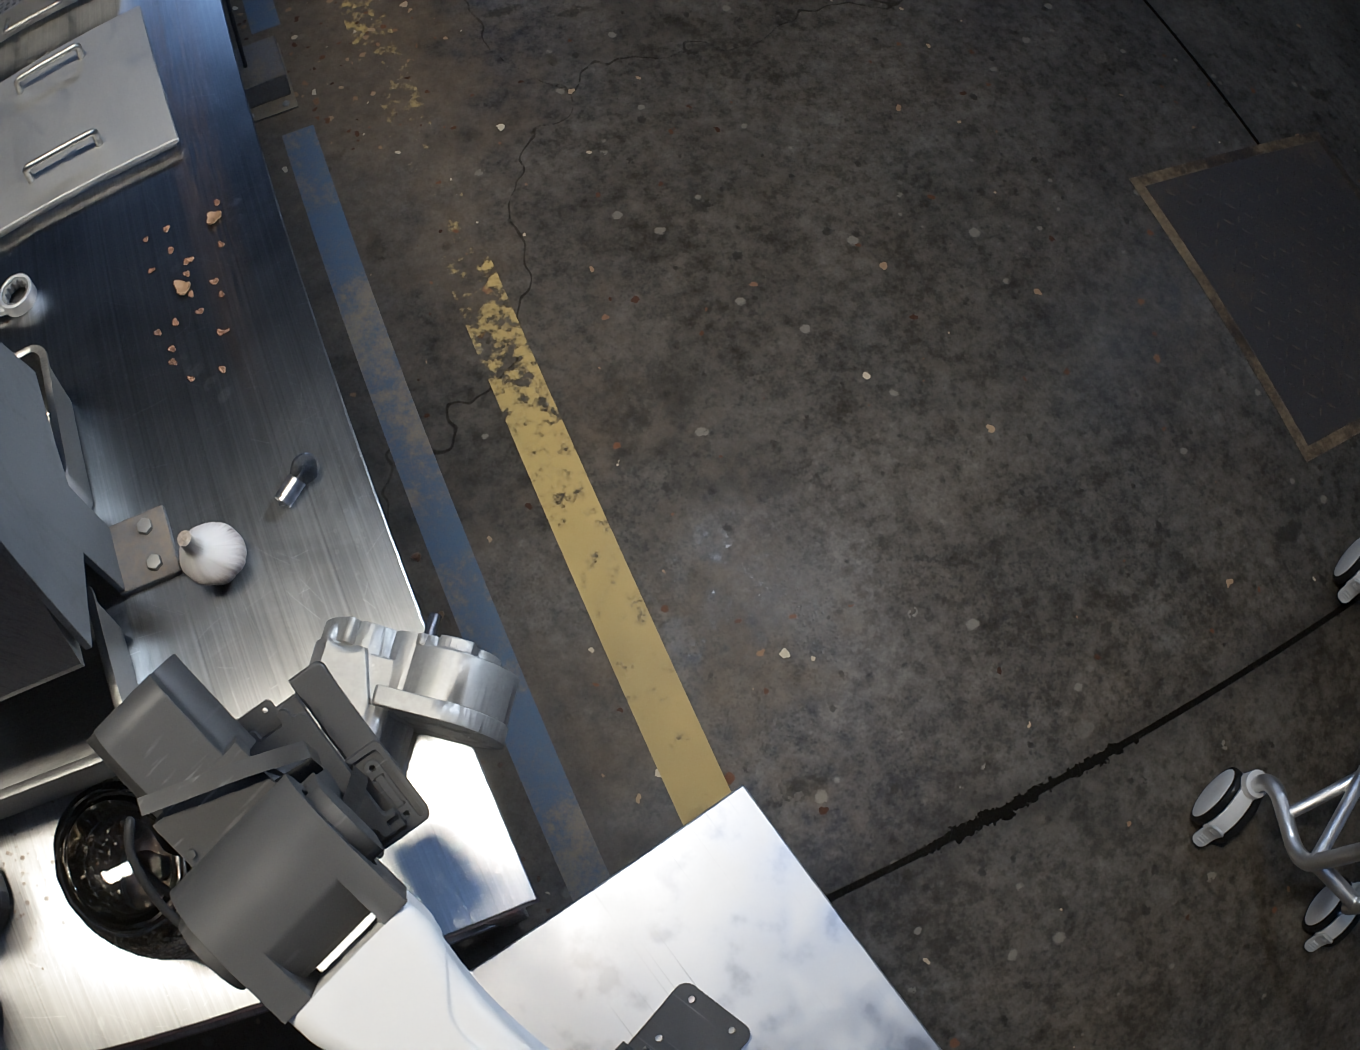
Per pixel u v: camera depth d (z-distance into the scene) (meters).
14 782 0.764
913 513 1.750
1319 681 1.715
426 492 1.688
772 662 1.647
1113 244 1.982
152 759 0.416
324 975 0.401
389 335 1.776
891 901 1.539
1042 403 1.843
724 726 1.608
